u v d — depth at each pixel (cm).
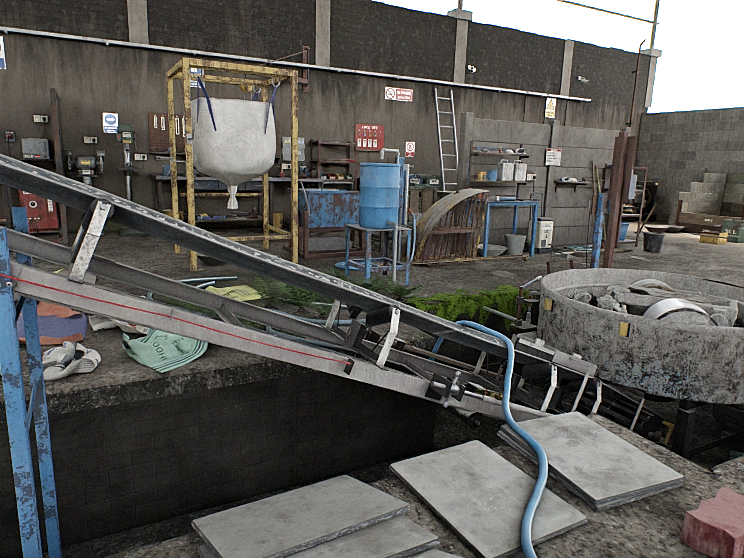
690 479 215.4
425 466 214.4
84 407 283.4
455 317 497.5
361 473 371.2
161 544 170.4
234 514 183.8
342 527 164.6
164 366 311.4
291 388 339.4
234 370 321.0
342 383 356.0
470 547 171.7
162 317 195.8
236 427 327.0
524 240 731.9
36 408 247.5
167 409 304.9
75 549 291.0
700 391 328.5
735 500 183.9
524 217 801.0
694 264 721.6
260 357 332.9
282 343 220.4
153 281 257.6
